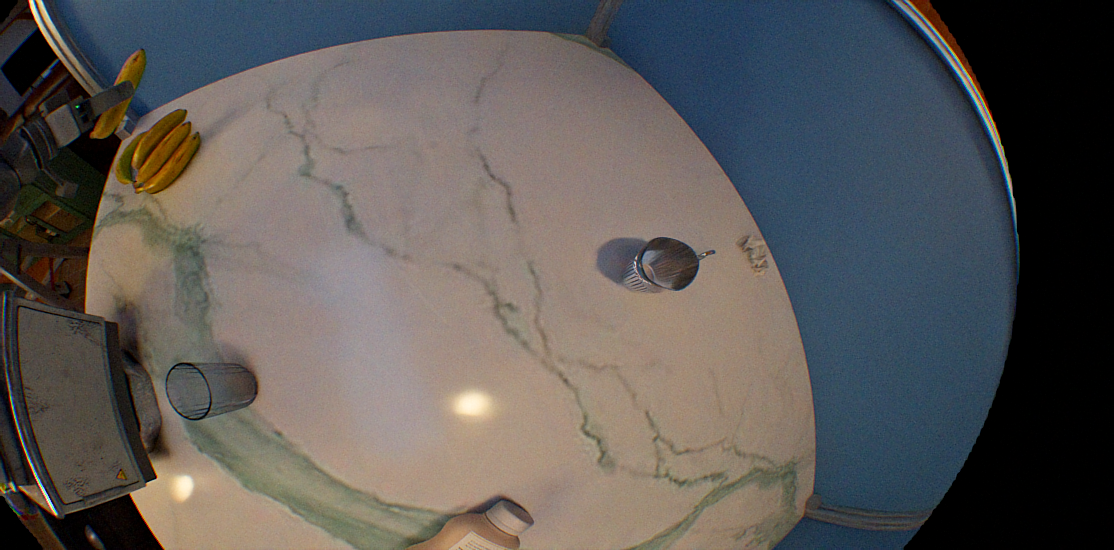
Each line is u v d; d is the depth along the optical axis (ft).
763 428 1.059
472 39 1.859
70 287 2.770
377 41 1.750
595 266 1.278
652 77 1.885
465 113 1.513
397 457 0.915
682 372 1.147
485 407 1.026
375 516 0.798
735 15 0.932
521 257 1.251
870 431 0.575
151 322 0.920
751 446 1.016
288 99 1.450
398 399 1.001
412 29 1.774
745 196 1.580
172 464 0.690
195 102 1.404
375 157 1.346
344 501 0.807
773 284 1.408
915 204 0.418
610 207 1.401
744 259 1.431
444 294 1.161
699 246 1.404
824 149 0.894
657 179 1.527
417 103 1.508
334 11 1.384
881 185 0.608
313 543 0.689
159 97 1.291
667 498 0.904
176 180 1.182
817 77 0.716
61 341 0.390
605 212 1.386
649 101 1.841
